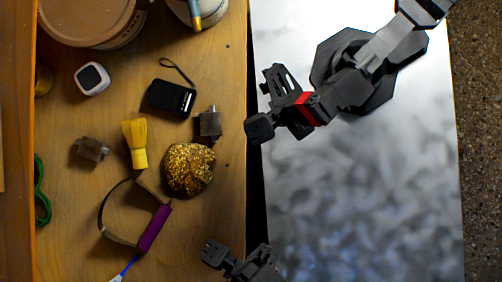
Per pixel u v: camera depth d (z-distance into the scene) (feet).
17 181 3.522
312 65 5.393
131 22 4.530
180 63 4.929
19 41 3.514
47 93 4.972
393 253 5.382
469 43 7.633
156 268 4.952
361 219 5.390
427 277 5.373
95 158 4.864
